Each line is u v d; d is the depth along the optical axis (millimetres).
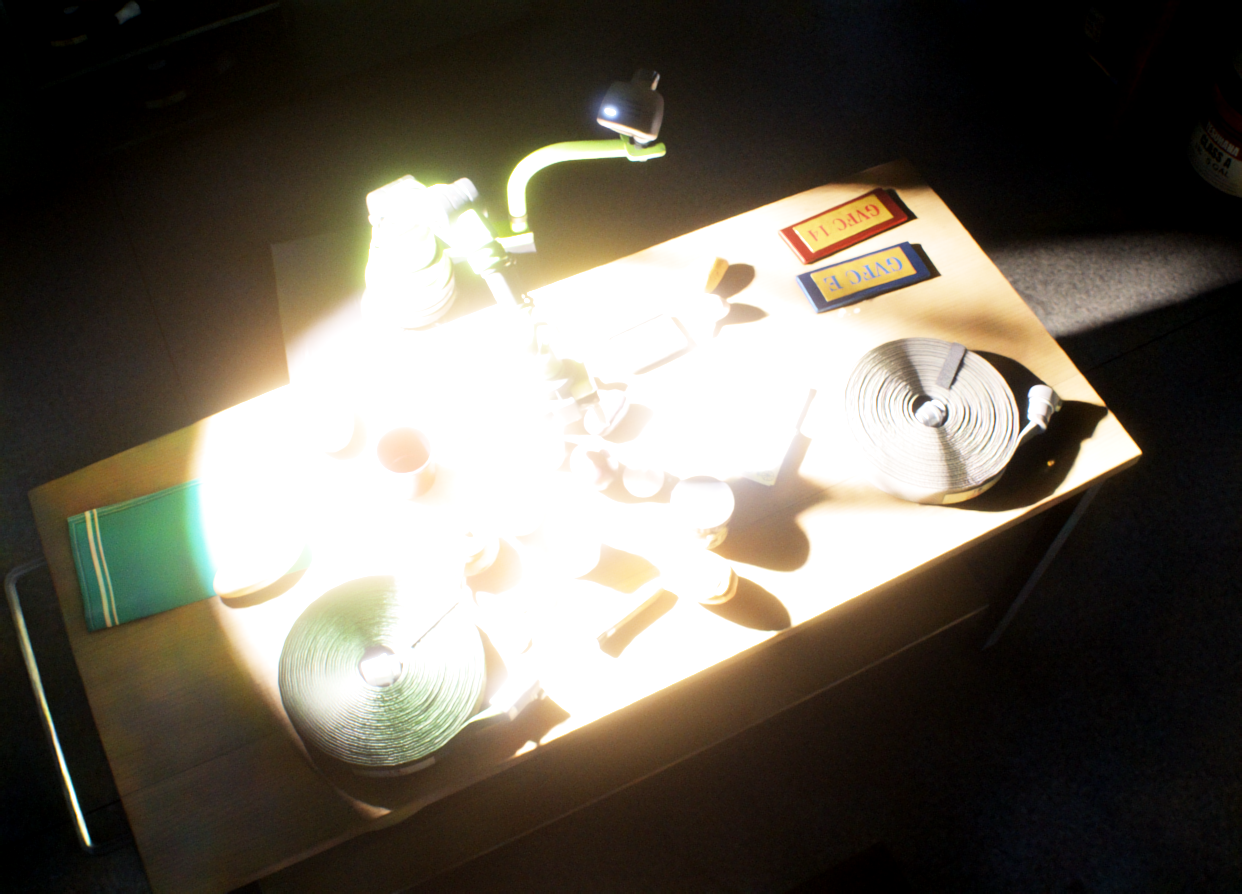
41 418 2897
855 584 1879
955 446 2003
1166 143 3525
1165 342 3148
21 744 2487
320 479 1928
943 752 2575
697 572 1808
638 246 3228
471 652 1753
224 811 1661
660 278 2158
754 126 3467
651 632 1827
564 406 1764
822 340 2105
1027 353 2111
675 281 2156
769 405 2025
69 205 3241
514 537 1896
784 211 2248
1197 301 3223
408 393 2017
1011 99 3578
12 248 3160
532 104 3478
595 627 1800
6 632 2614
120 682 1747
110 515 1879
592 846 2450
